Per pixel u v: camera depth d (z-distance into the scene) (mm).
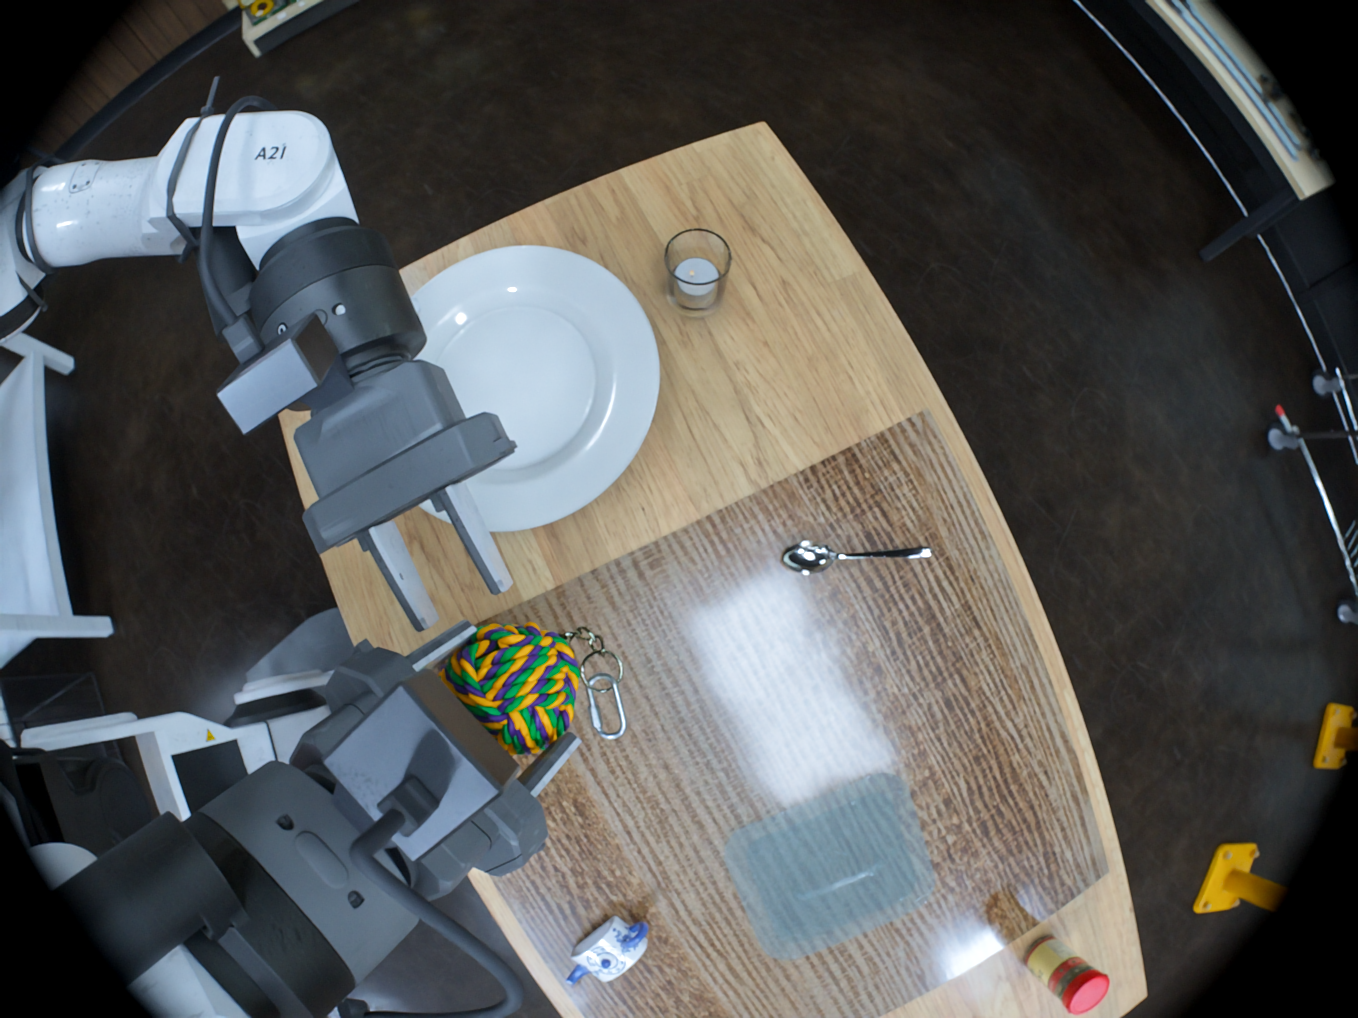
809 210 610
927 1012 481
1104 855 503
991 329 1434
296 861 159
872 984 489
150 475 1392
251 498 1380
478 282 577
